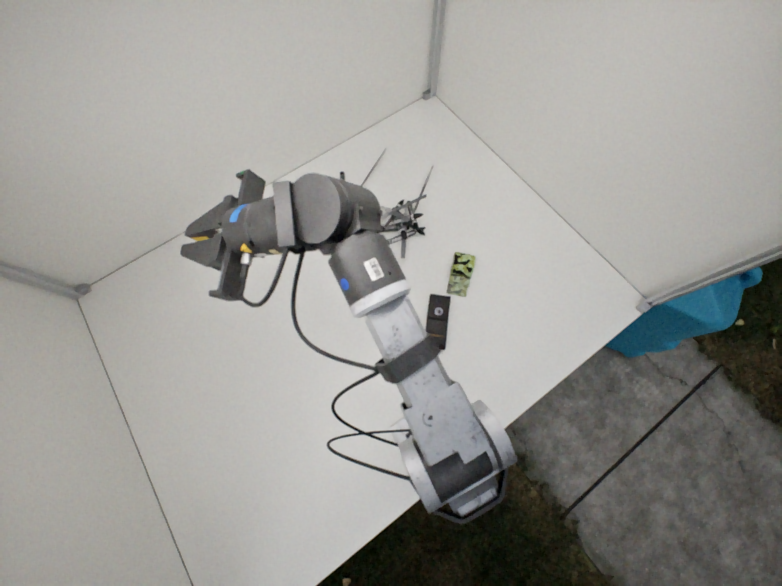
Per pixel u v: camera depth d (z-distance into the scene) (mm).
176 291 807
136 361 752
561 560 1306
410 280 804
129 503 600
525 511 1357
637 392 1506
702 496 1366
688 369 1535
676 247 642
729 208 531
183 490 664
